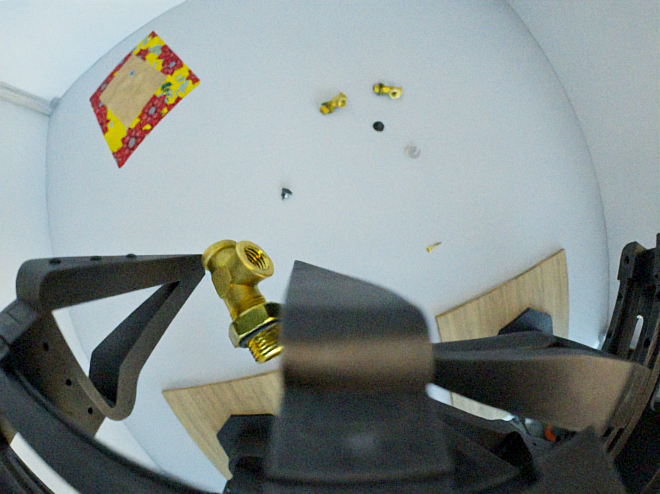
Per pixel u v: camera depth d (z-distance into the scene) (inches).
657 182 7.47
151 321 2.80
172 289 3.34
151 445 17.43
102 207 15.63
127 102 14.88
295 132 15.51
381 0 14.54
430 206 15.94
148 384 16.78
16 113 8.57
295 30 14.82
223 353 16.54
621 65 6.15
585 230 16.19
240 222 15.89
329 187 15.80
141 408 17.01
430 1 14.49
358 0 14.55
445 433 2.10
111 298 16.19
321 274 2.55
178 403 16.37
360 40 14.95
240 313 3.46
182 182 15.64
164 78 14.80
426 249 16.14
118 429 15.90
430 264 16.21
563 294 16.06
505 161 15.72
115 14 10.27
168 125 15.28
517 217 16.04
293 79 15.20
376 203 15.90
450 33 14.83
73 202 15.51
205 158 15.54
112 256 2.48
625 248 2.04
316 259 16.11
